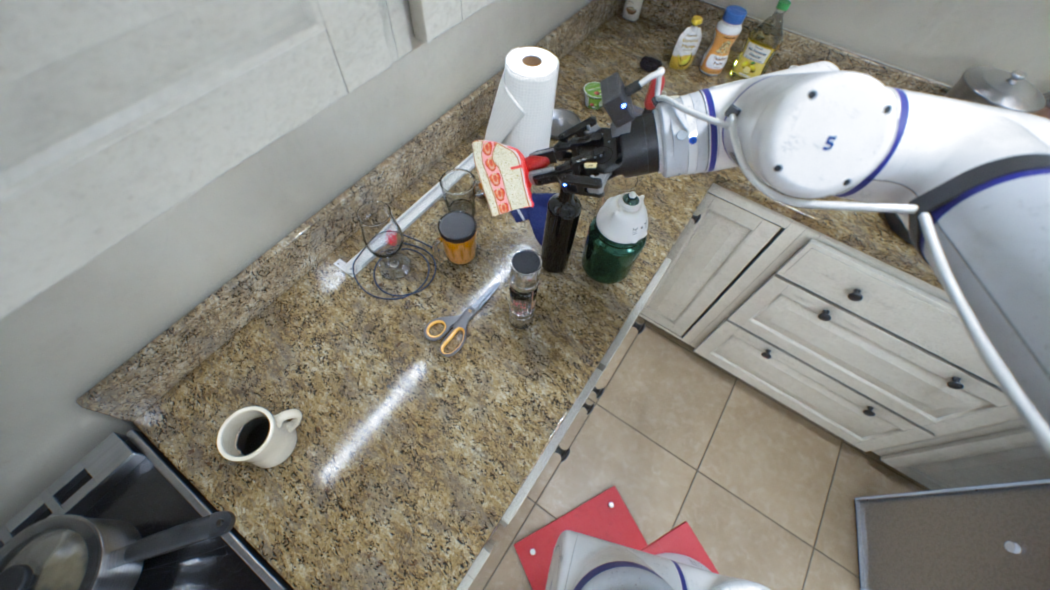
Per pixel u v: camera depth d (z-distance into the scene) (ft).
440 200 3.287
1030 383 0.763
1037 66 3.431
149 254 2.002
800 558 4.712
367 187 2.937
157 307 2.173
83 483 2.178
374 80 2.582
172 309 2.249
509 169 1.842
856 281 3.479
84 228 0.857
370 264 2.949
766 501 5.005
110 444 2.192
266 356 2.567
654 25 4.823
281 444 2.170
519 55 2.755
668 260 3.313
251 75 0.975
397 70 2.694
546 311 2.813
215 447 2.286
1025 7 3.250
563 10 4.019
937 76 3.833
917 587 3.997
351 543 2.083
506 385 2.537
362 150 2.802
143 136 0.860
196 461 2.245
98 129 0.806
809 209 3.407
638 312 3.056
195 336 2.386
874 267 3.373
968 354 3.357
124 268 1.940
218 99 0.943
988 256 0.892
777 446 5.345
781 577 4.610
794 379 4.822
